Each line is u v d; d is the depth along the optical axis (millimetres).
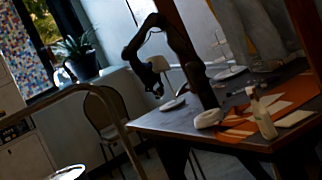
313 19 3301
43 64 7858
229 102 4069
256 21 3428
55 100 1671
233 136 3367
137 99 7524
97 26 7715
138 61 4316
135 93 7515
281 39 3528
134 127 4563
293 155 3136
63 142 7202
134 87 7510
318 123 3123
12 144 6424
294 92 3659
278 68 4370
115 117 1735
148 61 4541
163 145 4625
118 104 6980
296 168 3188
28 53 7816
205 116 3829
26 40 7806
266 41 3444
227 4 3376
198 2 5346
